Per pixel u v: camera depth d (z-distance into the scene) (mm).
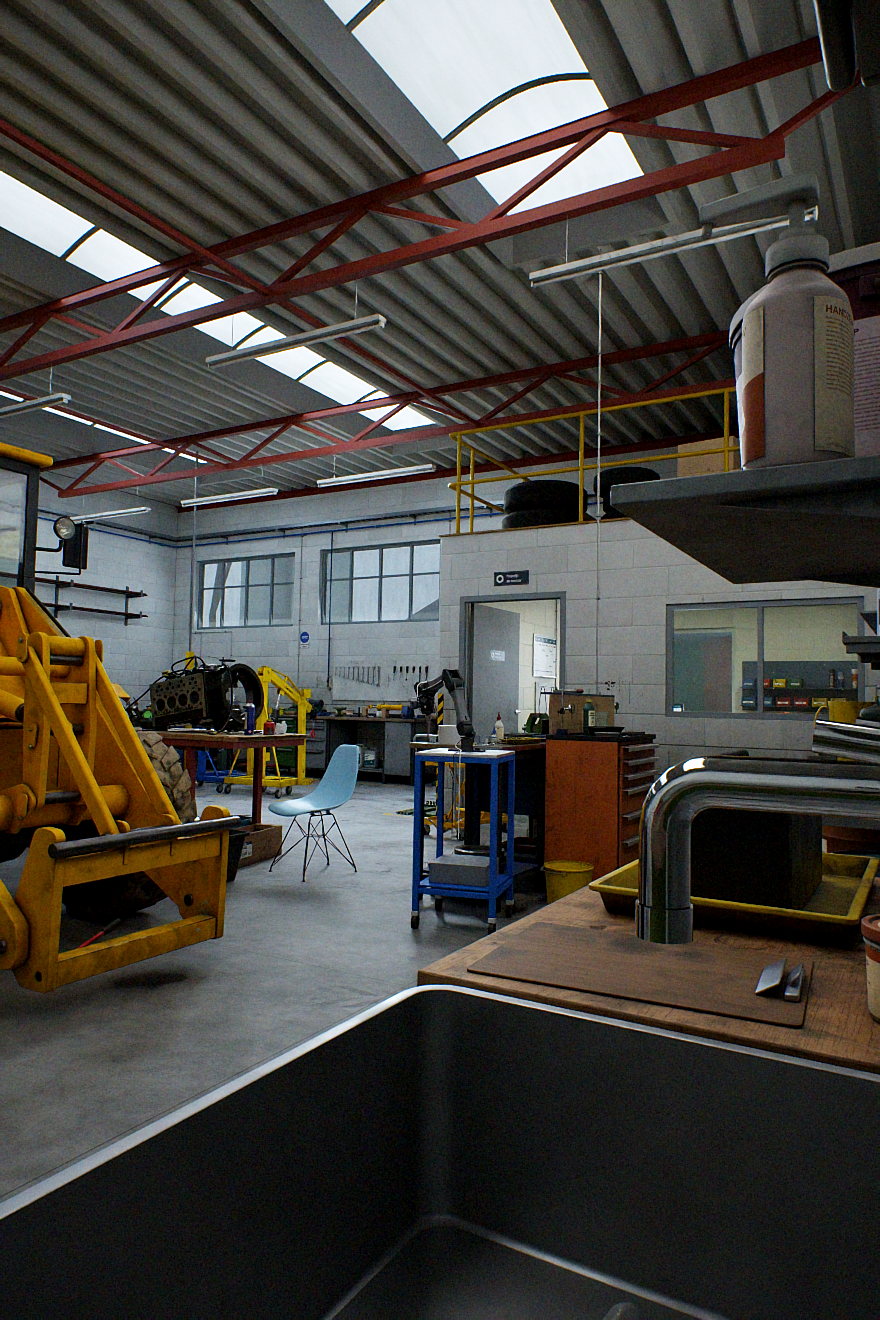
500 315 7370
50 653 3604
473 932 4214
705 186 5578
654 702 7150
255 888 5096
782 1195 618
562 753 4997
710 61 4496
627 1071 682
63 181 5567
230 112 4900
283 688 10363
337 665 13047
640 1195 667
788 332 436
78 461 11963
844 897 1293
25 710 3565
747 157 4367
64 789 3809
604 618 7415
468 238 5183
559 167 4940
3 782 3773
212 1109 544
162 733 5914
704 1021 782
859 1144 597
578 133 4865
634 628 7275
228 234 6358
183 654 14756
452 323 7685
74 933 4060
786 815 1123
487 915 4557
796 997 828
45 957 2952
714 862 1165
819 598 6573
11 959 2955
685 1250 646
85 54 4599
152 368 8878
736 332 606
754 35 4248
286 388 9679
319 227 5885
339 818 8178
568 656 7564
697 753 6947
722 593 6927
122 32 4307
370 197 5581
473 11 4746
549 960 949
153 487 13750
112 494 13837
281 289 5927
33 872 3013
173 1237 511
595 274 6844
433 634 12242
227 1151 553
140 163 5368
